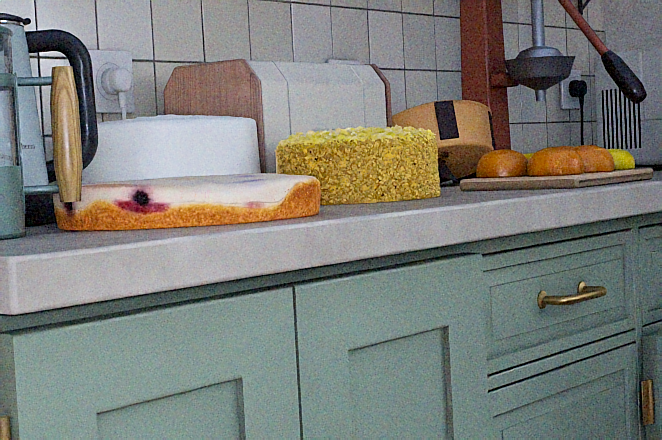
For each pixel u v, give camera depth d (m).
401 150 1.444
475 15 2.048
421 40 2.253
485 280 1.401
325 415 1.140
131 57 1.705
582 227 1.573
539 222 1.399
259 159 1.605
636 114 2.231
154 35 1.749
